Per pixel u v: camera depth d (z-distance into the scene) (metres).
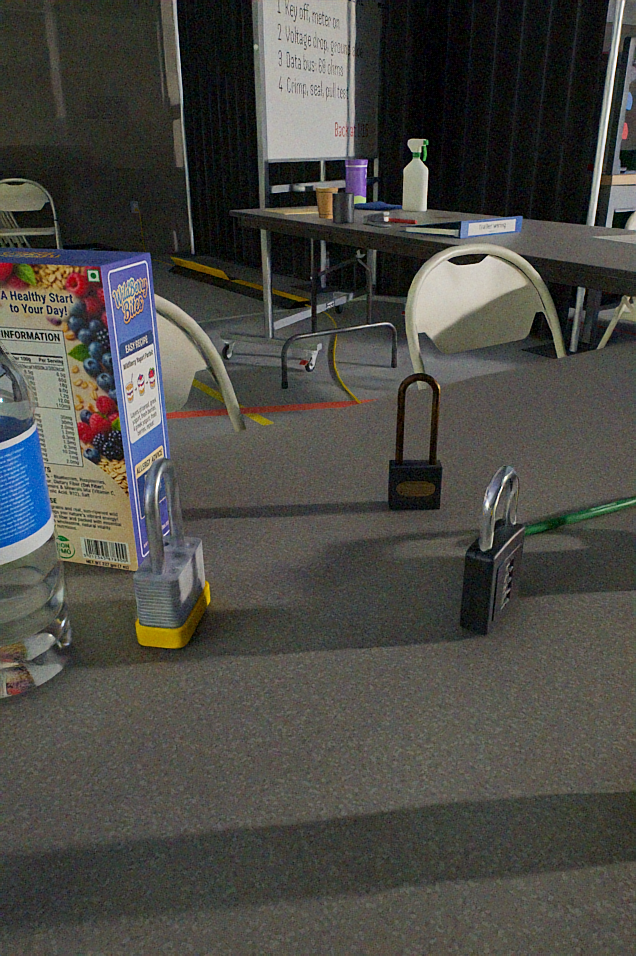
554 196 3.789
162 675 0.396
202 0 6.168
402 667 0.402
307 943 0.263
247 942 0.263
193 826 0.308
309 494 0.601
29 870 0.290
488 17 3.848
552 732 0.357
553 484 0.617
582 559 0.505
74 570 0.494
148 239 7.322
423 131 4.362
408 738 0.353
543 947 0.261
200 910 0.274
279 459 0.668
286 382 3.295
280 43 3.234
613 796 0.322
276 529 0.546
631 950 0.260
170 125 7.074
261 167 3.287
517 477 0.417
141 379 0.468
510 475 0.405
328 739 0.353
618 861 0.293
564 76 3.576
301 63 3.410
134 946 0.262
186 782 0.329
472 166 4.145
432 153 4.392
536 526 0.536
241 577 0.486
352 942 0.263
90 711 0.371
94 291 0.417
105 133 6.770
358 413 0.782
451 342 1.596
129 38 6.618
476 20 3.865
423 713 0.369
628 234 2.327
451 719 0.365
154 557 0.398
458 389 0.858
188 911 0.274
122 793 0.324
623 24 10.003
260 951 0.260
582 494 0.599
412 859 0.294
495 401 0.817
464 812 0.314
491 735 0.355
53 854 0.296
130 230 7.193
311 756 0.343
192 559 0.422
